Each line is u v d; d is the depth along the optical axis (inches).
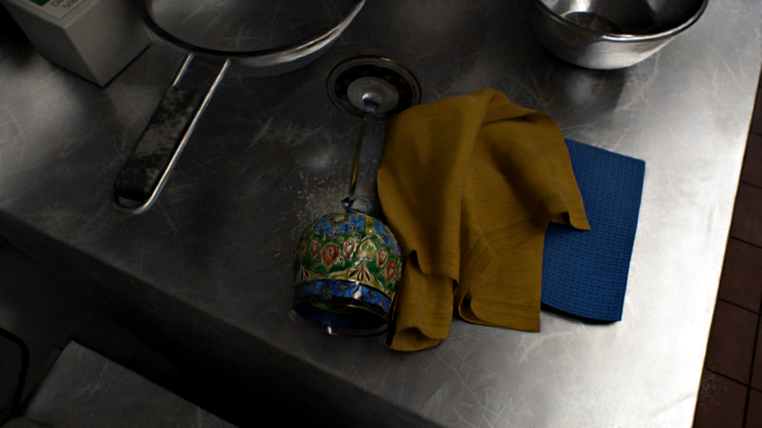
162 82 20.26
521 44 21.25
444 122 17.28
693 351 15.37
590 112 19.60
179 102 15.67
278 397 27.24
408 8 22.22
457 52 21.03
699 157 18.64
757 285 54.62
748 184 60.49
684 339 15.54
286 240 17.08
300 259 14.07
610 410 14.59
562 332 15.64
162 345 32.32
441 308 15.26
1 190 17.94
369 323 15.30
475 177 17.15
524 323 15.62
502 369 15.13
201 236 17.14
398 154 17.65
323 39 17.24
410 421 15.67
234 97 19.91
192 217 17.47
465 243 15.88
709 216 17.51
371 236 13.87
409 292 14.71
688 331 15.65
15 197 17.82
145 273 16.52
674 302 16.08
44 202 17.73
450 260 15.37
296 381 19.76
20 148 18.77
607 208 17.16
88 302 31.90
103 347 34.97
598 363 15.20
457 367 15.16
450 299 15.35
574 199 17.02
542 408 14.62
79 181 18.13
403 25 21.74
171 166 14.93
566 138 18.64
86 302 31.73
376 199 17.81
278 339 15.54
